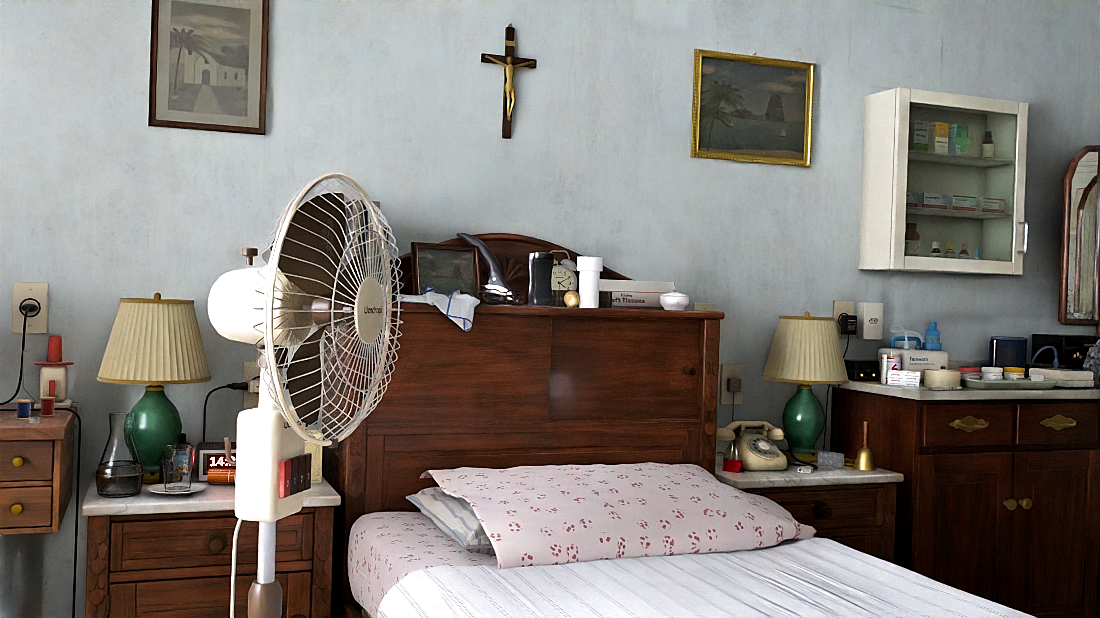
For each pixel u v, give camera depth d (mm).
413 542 2081
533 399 2493
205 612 2170
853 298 3254
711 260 3070
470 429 2431
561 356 2533
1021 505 2982
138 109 2501
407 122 2736
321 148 2658
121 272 2495
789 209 3163
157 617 2137
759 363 3136
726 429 2819
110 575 2103
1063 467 3036
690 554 2008
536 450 2497
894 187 3105
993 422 2944
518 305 2581
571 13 2896
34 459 2053
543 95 2871
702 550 2014
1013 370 3101
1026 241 3241
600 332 2569
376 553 2105
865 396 3064
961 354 3411
